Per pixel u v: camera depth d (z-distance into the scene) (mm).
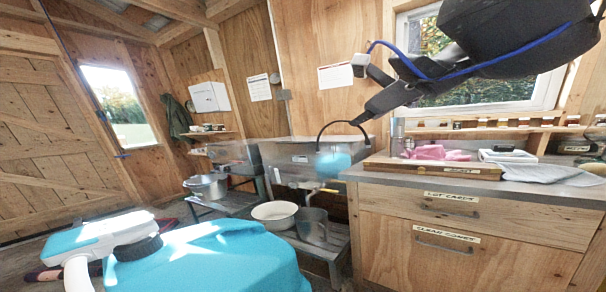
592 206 359
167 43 1775
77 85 1480
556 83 758
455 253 556
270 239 694
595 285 426
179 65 1921
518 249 472
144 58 1854
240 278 502
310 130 1441
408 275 671
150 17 1643
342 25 1066
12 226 1363
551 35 190
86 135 1613
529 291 496
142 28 1770
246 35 1399
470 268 551
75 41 1508
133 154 1861
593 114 752
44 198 1473
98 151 1678
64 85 1495
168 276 455
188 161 2272
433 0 829
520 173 488
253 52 1426
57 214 1520
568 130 645
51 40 1365
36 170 1431
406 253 640
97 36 1579
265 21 1284
